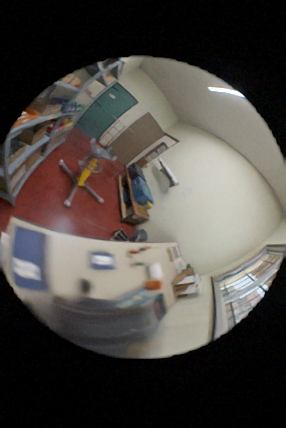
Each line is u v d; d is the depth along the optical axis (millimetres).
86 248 343
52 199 873
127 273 436
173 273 833
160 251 855
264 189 579
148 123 2343
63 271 209
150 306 69
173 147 2195
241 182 946
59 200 963
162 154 2374
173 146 2207
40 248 172
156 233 1762
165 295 538
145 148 3153
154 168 2384
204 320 178
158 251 825
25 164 409
